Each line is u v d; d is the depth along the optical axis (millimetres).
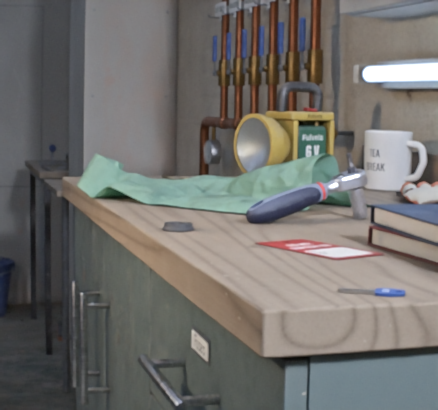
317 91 1758
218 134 3014
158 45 3493
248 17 2706
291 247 967
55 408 3308
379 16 1772
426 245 900
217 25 3008
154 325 1133
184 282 896
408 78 1620
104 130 3476
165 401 1085
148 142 3523
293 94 2163
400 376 727
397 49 1825
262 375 753
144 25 3471
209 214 1243
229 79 2679
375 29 1917
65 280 3398
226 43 2543
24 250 4968
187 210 1283
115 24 3443
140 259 1094
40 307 4926
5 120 4869
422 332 717
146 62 3488
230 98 2885
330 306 697
